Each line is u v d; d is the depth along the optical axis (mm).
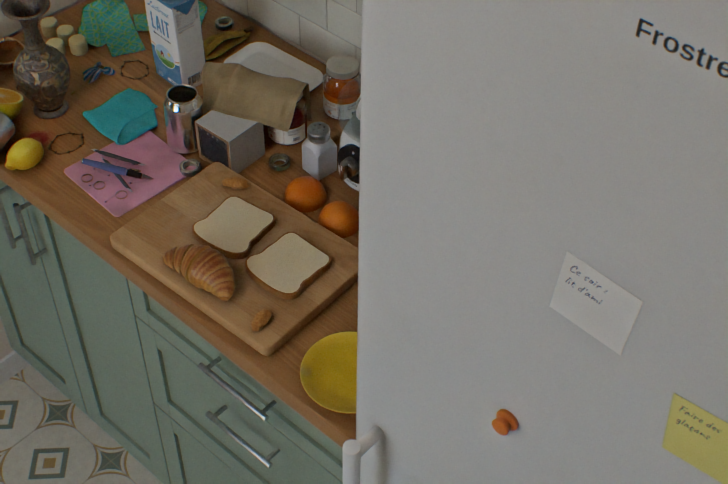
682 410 930
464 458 1240
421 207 1032
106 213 1853
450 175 975
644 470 1016
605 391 991
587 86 806
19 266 2291
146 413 2218
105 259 1820
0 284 2434
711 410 907
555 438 1089
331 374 1617
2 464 2551
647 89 769
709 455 939
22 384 2708
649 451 995
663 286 865
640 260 867
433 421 1243
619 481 1053
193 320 1702
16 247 2235
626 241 866
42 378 2721
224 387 1747
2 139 1920
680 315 870
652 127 784
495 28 838
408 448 1322
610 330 938
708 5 699
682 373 906
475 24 850
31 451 2576
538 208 917
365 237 1129
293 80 1934
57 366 2505
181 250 1707
